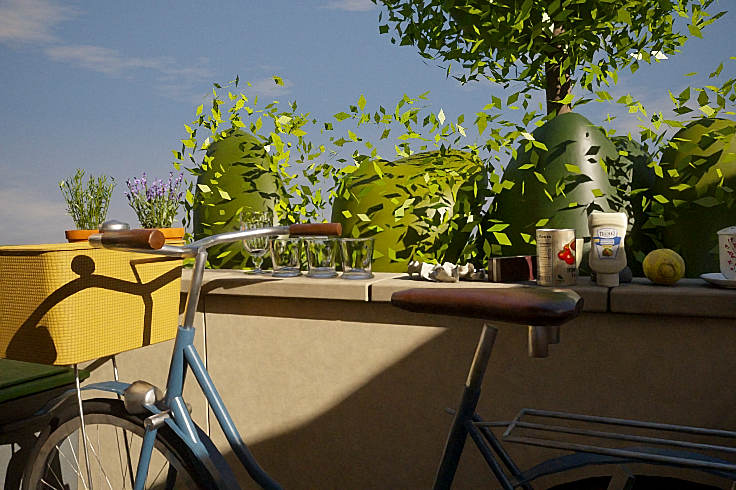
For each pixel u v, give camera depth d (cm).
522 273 133.5
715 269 216.6
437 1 543.2
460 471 131.9
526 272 134.1
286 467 152.6
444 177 278.9
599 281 120.2
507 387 126.4
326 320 145.2
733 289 109.8
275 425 153.5
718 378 108.9
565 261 121.2
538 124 228.4
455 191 274.4
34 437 162.5
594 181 234.1
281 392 152.1
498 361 127.0
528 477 92.4
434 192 258.2
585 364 119.2
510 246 248.5
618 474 46.6
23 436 159.7
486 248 225.0
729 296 105.4
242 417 158.1
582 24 588.0
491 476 128.9
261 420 155.4
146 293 131.8
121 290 125.6
